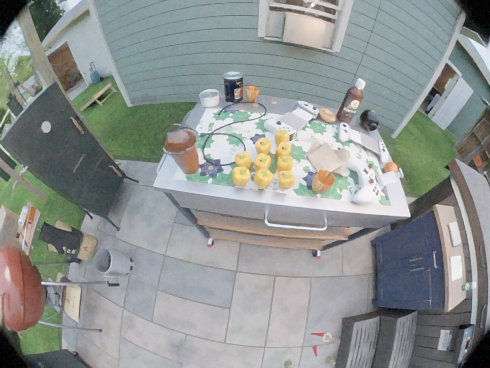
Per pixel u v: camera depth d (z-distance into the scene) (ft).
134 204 4.425
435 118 9.044
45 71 1.329
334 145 1.753
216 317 2.996
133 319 2.691
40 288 1.072
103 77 11.700
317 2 2.780
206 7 3.366
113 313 2.653
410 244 2.304
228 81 1.833
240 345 2.628
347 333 2.374
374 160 1.669
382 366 1.248
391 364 1.096
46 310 1.765
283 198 1.393
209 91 2.073
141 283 3.261
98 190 3.137
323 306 3.082
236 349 2.559
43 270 2.602
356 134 1.791
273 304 3.187
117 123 6.639
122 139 5.870
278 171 1.470
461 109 6.249
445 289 0.981
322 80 5.351
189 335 2.694
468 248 1.056
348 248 3.847
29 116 0.977
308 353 2.415
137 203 4.448
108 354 1.861
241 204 1.510
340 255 3.761
